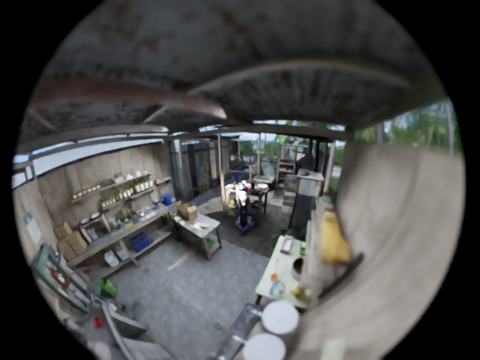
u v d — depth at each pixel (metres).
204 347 0.532
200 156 4.454
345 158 0.831
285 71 0.407
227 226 3.002
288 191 3.334
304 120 1.097
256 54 0.309
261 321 0.589
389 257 0.154
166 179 2.437
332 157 1.748
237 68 0.385
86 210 0.988
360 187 0.520
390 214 0.220
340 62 0.191
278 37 0.206
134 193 1.845
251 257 2.079
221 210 3.724
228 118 0.985
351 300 0.223
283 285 0.828
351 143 0.693
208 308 1.112
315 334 0.249
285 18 0.115
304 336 0.313
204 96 0.772
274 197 4.489
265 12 0.110
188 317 0.922
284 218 3.230
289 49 0.247
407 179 0.150
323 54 0.208
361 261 0.310
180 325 0.773
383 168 0.300
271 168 5.493
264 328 0.521
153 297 1.068
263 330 0.504
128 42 0.114
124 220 1.602
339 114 0.764
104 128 0.693
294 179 3.225
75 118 0.304
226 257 2.086
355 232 0.467
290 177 3.309
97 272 0.840
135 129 1.030
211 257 2.070
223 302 1.228
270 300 1.050
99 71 0.149
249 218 2.926
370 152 0.417
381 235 0.242
